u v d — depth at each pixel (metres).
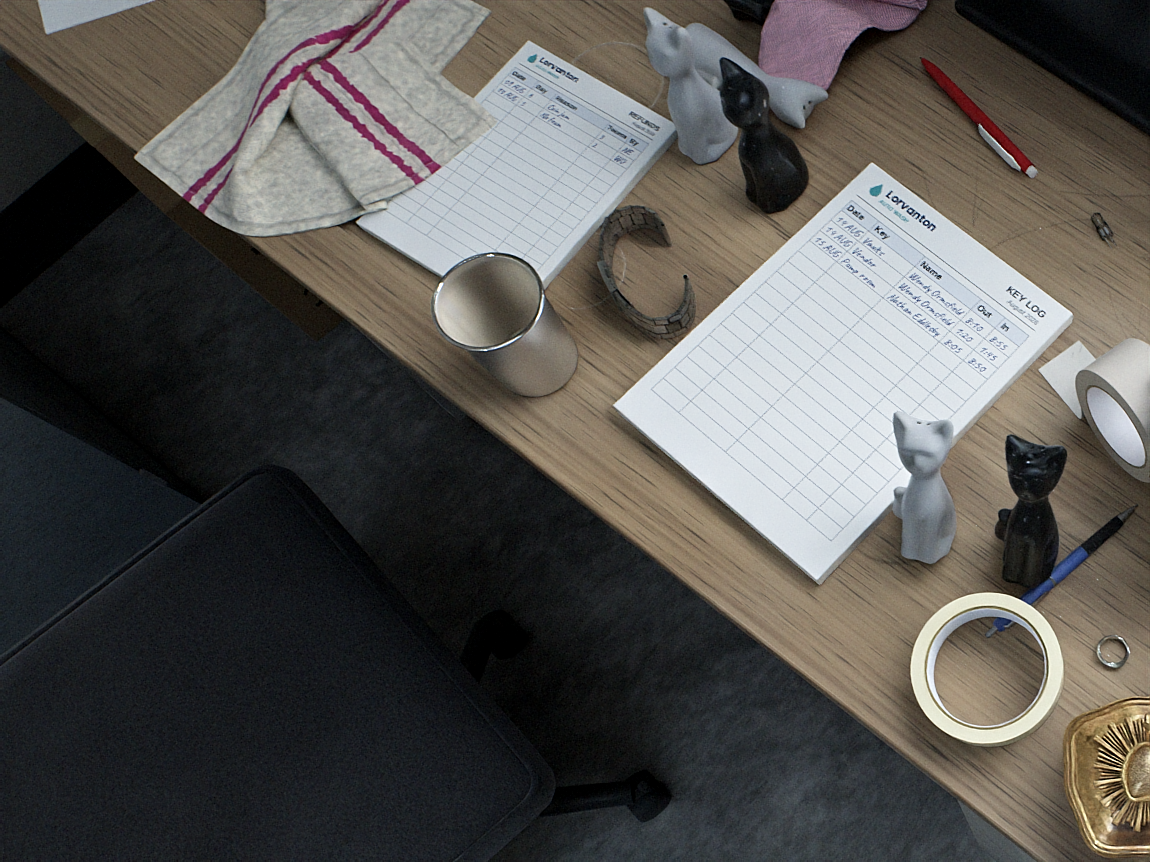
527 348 0.724
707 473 0.754
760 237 0.820
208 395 1.594
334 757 0.993
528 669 1.486
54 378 1.483
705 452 0.759
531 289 0.751
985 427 0.779
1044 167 0.840
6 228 1.575
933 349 0.782
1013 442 0.655
